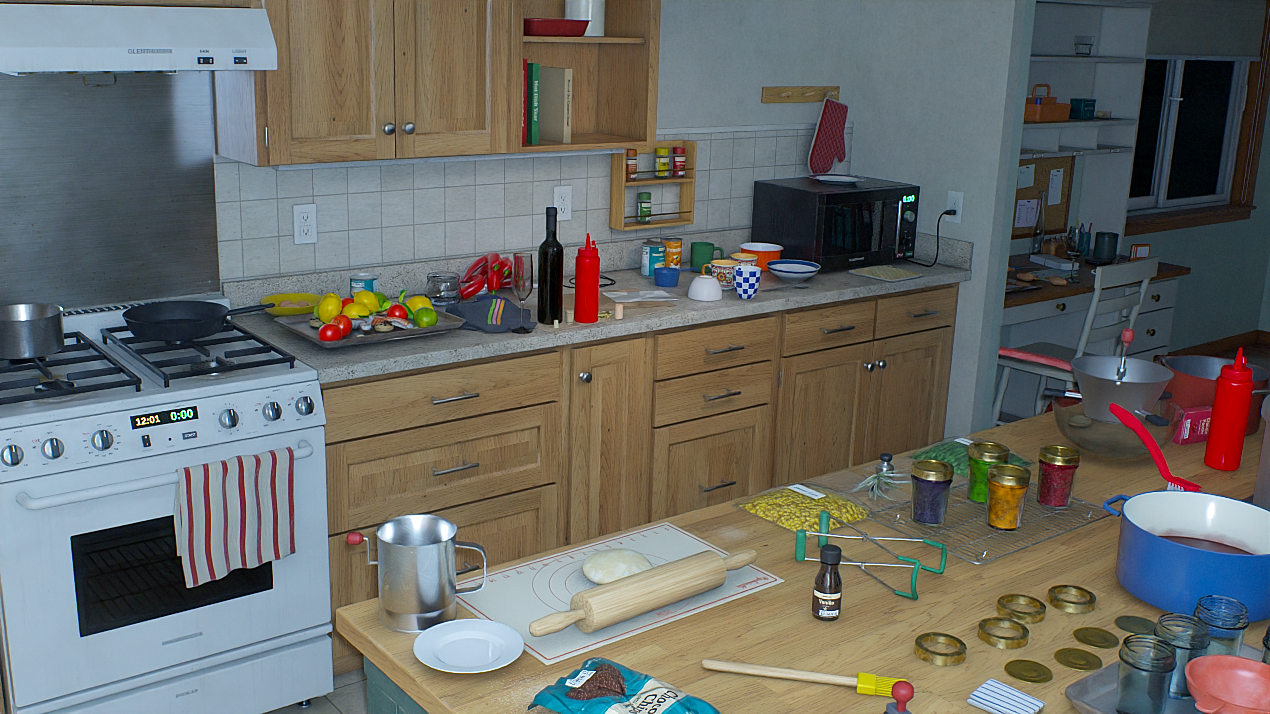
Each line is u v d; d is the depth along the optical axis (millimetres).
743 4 4460
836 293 4153
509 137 3636
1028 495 2398
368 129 3347
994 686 1668
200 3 2998
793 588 1976
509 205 4041
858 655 1773
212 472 2831
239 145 3274
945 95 4566
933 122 4626
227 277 3521
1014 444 2687
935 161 4643
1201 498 2082
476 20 3463
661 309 3796
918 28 4620
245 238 3528
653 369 3802
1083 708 1625
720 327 3905
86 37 2738
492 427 3461
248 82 3170
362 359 3167
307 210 3617
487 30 3497
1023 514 2304
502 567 2017
